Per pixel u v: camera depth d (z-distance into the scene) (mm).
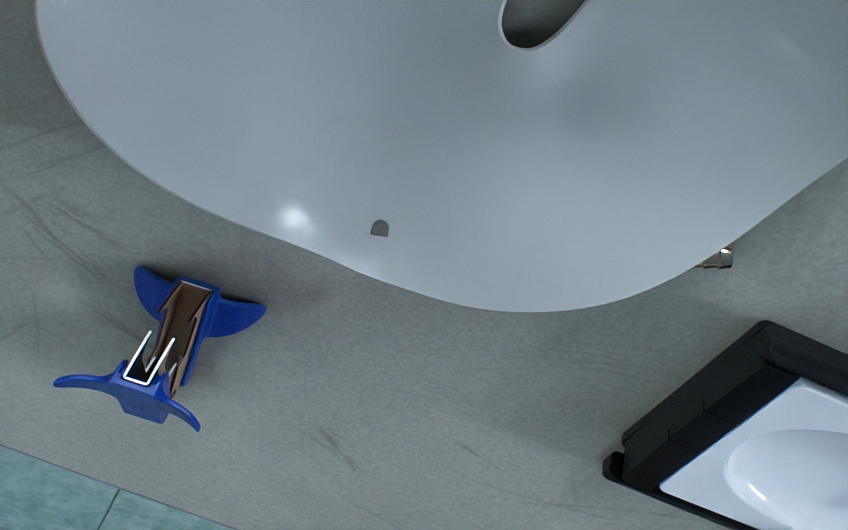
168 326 307
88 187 288
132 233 296
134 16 225
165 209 288
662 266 238
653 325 285
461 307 293
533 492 340
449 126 241
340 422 334
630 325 286
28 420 363
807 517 301
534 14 232
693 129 233
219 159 238
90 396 348
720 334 283
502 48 231
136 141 228
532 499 343
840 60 214
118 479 377
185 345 315
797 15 212
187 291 296
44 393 352
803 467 294
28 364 343
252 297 304
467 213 242
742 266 267
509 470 335
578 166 239
